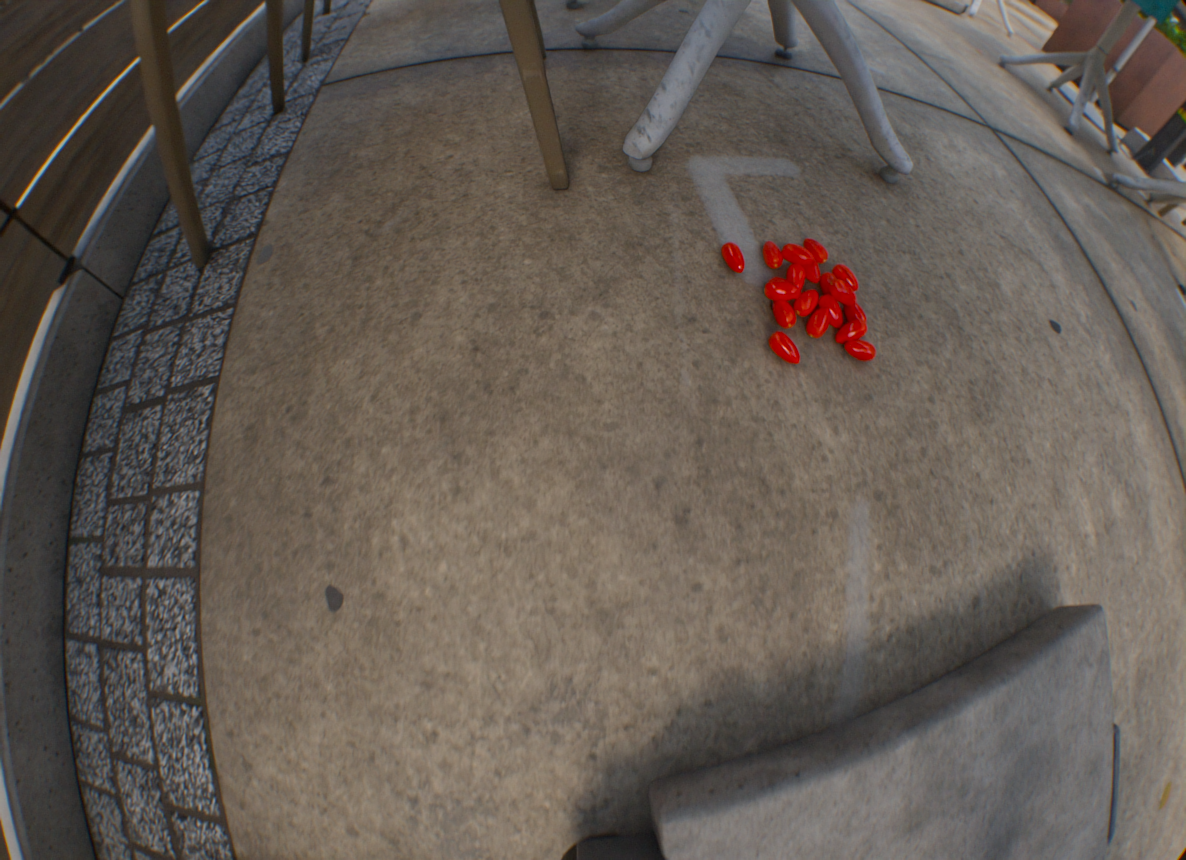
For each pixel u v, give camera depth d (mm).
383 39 779
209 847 250
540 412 425
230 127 672
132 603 343
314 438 418
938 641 333
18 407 321
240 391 440
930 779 221
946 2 1198
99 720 285
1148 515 353
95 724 284
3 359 284
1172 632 278
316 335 463
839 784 230
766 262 480
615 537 383
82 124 353
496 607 362
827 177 560
